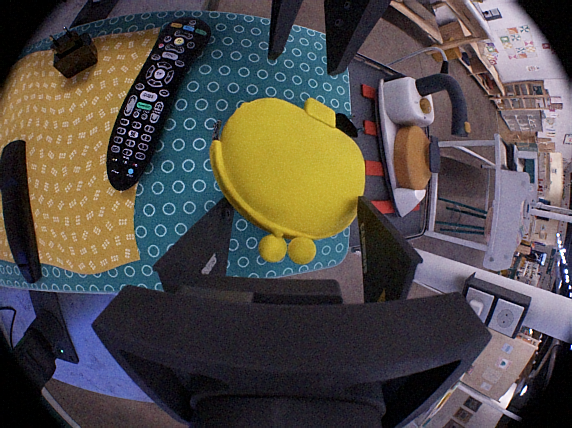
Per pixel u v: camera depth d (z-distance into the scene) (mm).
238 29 220
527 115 2441
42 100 123
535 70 1295
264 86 250
